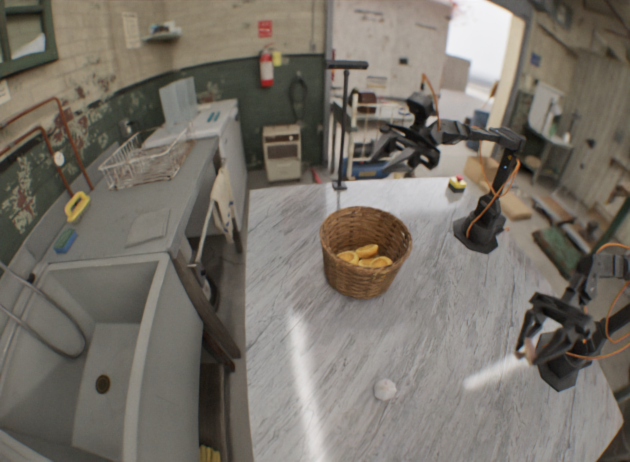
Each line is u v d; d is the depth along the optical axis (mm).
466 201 1069
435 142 480
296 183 2472
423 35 2766
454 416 422
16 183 414
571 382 395
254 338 586
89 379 524
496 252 816
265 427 423
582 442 254
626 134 1485
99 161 906
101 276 562
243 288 1528
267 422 432
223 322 1338
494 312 625
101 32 705
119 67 964
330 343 583
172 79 1766
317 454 382
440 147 3425
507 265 765
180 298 618
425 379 501
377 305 666
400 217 961
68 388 436
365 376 517
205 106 1803
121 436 421
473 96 9215
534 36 1766
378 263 666
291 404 466
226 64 1855
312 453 384
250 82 2025
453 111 5675
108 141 986
